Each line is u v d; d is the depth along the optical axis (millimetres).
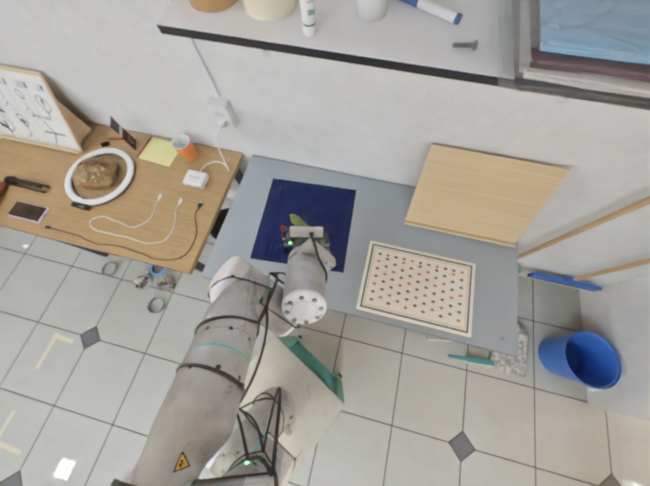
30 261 1904
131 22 755
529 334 1677
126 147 1250
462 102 734
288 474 588
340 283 1007
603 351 1459
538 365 1614
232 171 1193
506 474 1432
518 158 868
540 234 1261
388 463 1458
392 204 1121
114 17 753
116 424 1543
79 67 976
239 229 1092
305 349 1476
